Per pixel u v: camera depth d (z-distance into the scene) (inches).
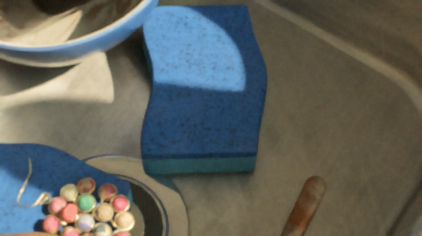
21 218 17.64
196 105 18.94
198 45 19.69
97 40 17.99
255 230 18.71
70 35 20.73
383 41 20.16
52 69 20.63
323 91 20.41
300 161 19.52
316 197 18.99
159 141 18.51
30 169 18.15
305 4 20.94
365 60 20.80
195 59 19.51
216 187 19.19
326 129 19.92
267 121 20.00
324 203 19.03
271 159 19.54
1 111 20.06
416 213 14.62
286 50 20.95
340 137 19.82
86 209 17.42
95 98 20.25
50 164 18.25
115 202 17.51
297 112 20.12
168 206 18.91
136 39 21.06
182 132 18.61
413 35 19.37
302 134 19.85
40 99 20.23
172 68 19.39
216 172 19.26
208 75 19.31
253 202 19.03
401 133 19.88
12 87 20.38
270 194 19.12
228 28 19.92
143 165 18.87
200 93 19.08
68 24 20.88
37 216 17.67
